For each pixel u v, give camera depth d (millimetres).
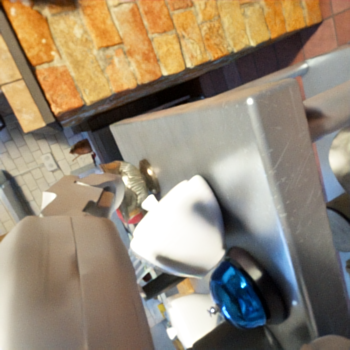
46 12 699
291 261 208
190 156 300
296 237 202
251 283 268
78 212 97
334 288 226
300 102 186
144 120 405
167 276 480
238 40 903
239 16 895
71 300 56
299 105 186
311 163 197
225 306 256
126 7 766
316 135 237
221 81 1769
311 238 208
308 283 214
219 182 261
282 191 191
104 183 145
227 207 270
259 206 214
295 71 856
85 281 62
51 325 51
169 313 486
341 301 232
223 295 257
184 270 257
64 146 2406
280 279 235
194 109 246
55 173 2410
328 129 241
